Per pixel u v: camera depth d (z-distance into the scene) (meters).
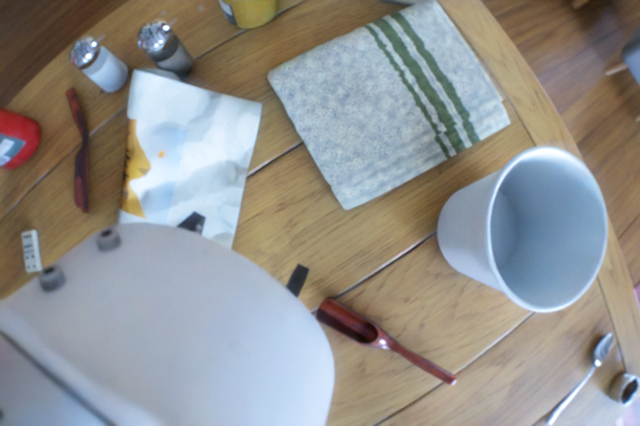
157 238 0.072
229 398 0.050
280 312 0.073
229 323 0.062
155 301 0.057
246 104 0.337
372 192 0.348
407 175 0.351
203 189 0.328
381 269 0.355
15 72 1.061
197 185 0.326
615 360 0.366
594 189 0.235
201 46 0.354
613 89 1.230
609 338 0.359
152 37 0.265
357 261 0.352
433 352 0.351
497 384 0.353
